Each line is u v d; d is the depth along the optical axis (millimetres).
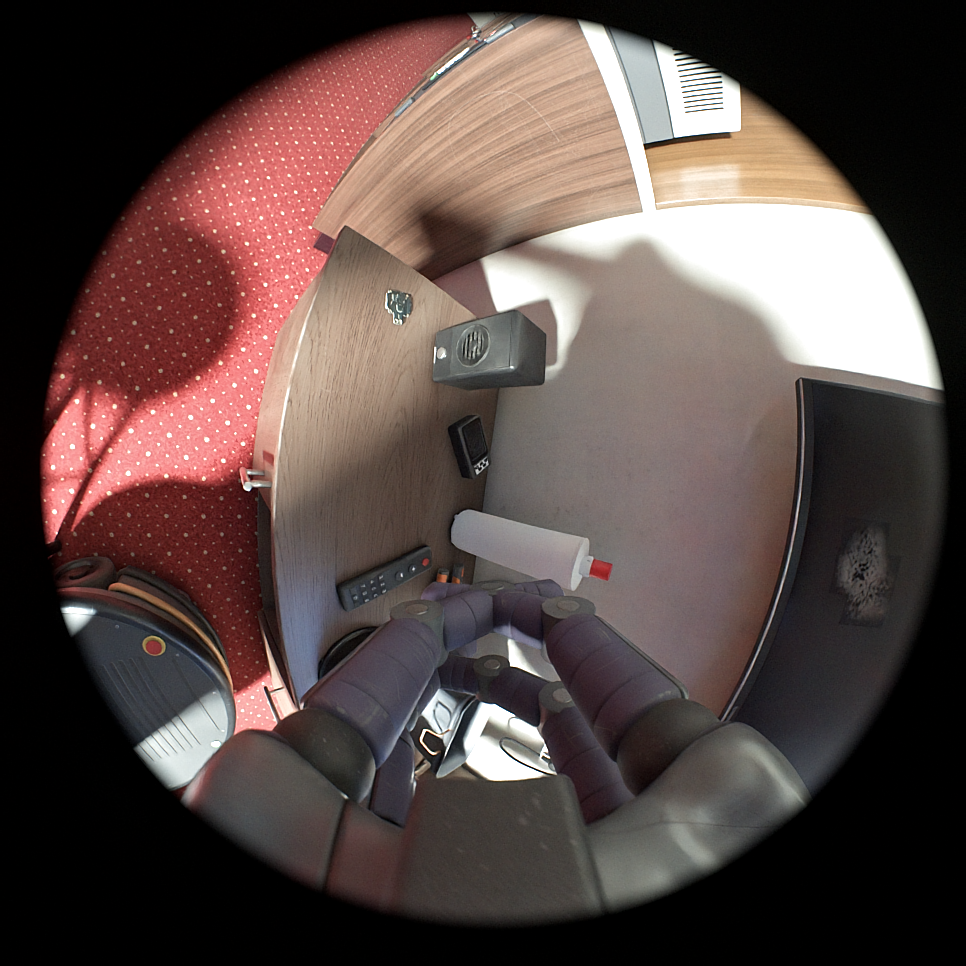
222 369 449
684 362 357
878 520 127
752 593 271
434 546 451
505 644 515
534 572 376
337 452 291
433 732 325
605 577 336
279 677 378
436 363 387
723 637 286
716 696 267
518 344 308
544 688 92
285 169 373
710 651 293
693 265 334
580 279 469
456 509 489
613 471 423
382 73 372
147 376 290
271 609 543
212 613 446
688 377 354
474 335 338
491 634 537
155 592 273
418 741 357
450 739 326
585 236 462
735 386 308
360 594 315
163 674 199
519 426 536
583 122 216
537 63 125
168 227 209
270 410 370
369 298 286
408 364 359
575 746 59
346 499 308
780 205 203
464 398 470
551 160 309
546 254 520
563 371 486
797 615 182
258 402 548
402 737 64
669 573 354
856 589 135
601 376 442
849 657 119
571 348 478
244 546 543
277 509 235
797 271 217
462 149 300
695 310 341
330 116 368
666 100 177
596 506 435
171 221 207
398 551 386
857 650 113
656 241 371
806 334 227
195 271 315
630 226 400
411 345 357
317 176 459
